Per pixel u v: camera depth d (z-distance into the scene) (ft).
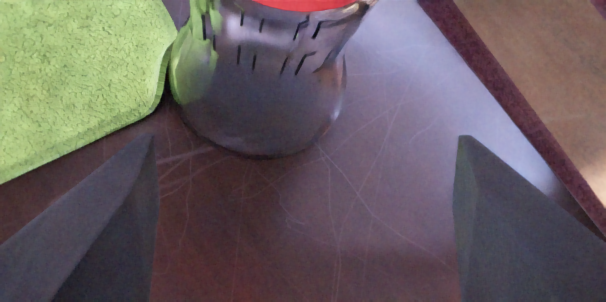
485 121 1.049
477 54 2.271
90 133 0.963
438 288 0.952
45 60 0.993
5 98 0.966
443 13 2.306
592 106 4.181
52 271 0.308
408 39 1.084
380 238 0.967
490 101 1.062
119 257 0.354
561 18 4.377
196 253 0.930
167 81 1.012
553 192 1.022
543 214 0.342
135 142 0.401
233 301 0.914
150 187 0.402
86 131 0.963
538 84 4.190
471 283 0.380
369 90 1.045
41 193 0.934
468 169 0.383
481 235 0.362
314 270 0.941
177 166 0.969
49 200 0.932
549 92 4.180
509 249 0.332
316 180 0.986
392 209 0.984
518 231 0.331
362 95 1.041
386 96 1.045
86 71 0.994
